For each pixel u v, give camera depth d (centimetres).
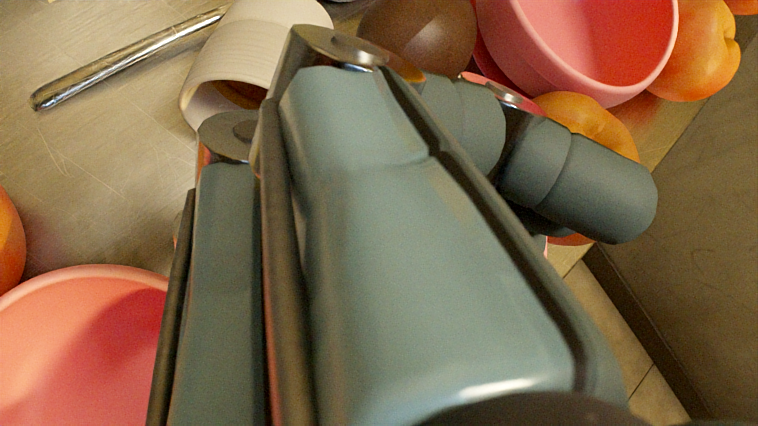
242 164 6.5
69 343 19.9
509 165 6.9
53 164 22.2
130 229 22.8
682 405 135.9
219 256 5.1
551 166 6.8
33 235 21.2
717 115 82.3
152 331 21.2
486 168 6.6
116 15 24.8
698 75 30.9
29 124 22.2
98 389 20.0
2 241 16.5
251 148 5.5
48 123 22.5
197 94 22.7
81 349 20.1
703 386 125.5
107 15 24.6
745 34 44.1
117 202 22.9
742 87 75.6
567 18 34.0
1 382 17.7
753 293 96.7
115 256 22.3
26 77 22.6
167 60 25.2
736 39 43.2
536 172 6.8
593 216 6.9
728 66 30.8
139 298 20.3
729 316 105.5
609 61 33.2
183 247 5.9
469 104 6.1
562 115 24.3
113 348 20.6
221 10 25.3
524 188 7.0
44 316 18.7
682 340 122.5
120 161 23.4
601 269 130.8
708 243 99.6
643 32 31.5
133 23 25.0
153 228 23.2
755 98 74.8
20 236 18.0
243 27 20.8
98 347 20.4
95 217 22.4
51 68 23.1
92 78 23.0
